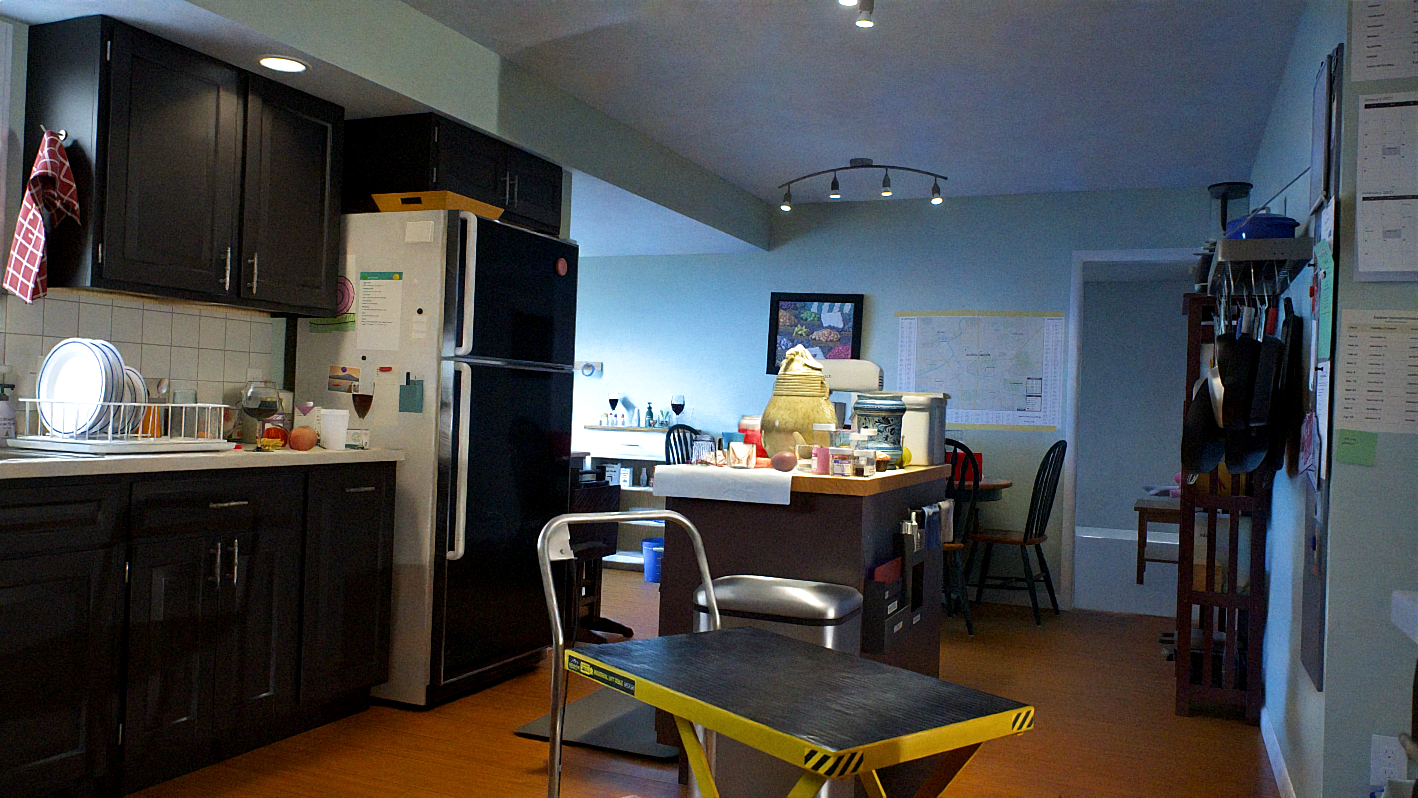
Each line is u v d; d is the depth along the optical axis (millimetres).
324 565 3408
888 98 4565
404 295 3799
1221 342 3036
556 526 2193
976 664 4777
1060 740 3689
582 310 7577
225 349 3783
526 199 4439
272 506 3195
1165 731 3844
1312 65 3153
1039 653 5050
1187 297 4067
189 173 3242
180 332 3609
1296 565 3130
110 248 3007
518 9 3686
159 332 3534
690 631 3122
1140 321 10124
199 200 3278
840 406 4032
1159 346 10053
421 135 3897
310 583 3347
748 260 7083
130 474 2778
